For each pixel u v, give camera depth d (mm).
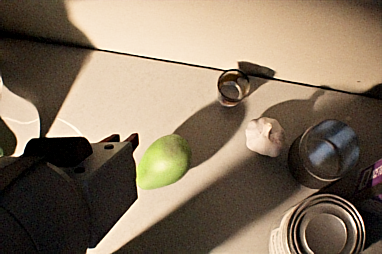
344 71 934
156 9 831
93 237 349
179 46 945
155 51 980
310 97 1001
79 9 867
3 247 261
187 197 952
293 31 830
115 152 394
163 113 981
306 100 999
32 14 907
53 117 969
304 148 876
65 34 966
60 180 325
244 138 979
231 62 975
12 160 325
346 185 971
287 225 828
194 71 999
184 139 907
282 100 997
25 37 1003
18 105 875
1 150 876
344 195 967
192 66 1002
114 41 965
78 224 320
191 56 977
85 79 986
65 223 308
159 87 990
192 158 967
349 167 901
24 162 320
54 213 303
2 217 275
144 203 946
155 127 975
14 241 270
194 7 808
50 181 318
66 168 368
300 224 833
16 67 941
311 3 745
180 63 1014
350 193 968
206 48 936
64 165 371
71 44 1004
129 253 928
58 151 374
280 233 863
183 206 949
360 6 730
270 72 989
